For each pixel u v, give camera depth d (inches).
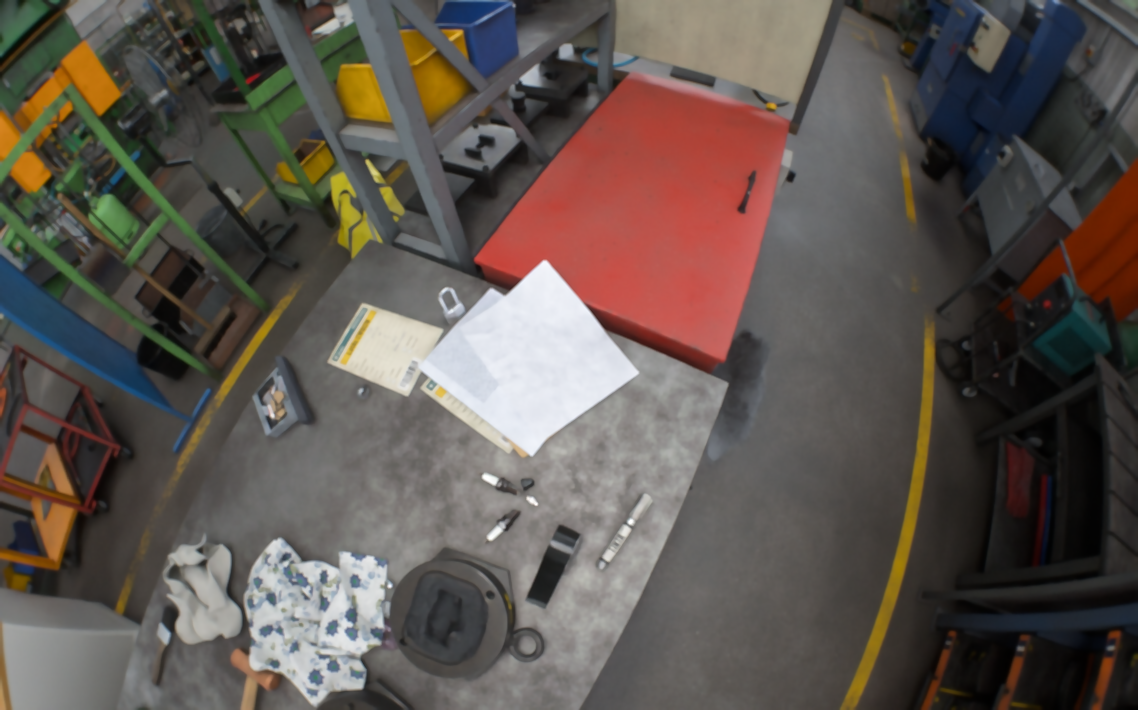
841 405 61.76
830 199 81.23
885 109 100.71
